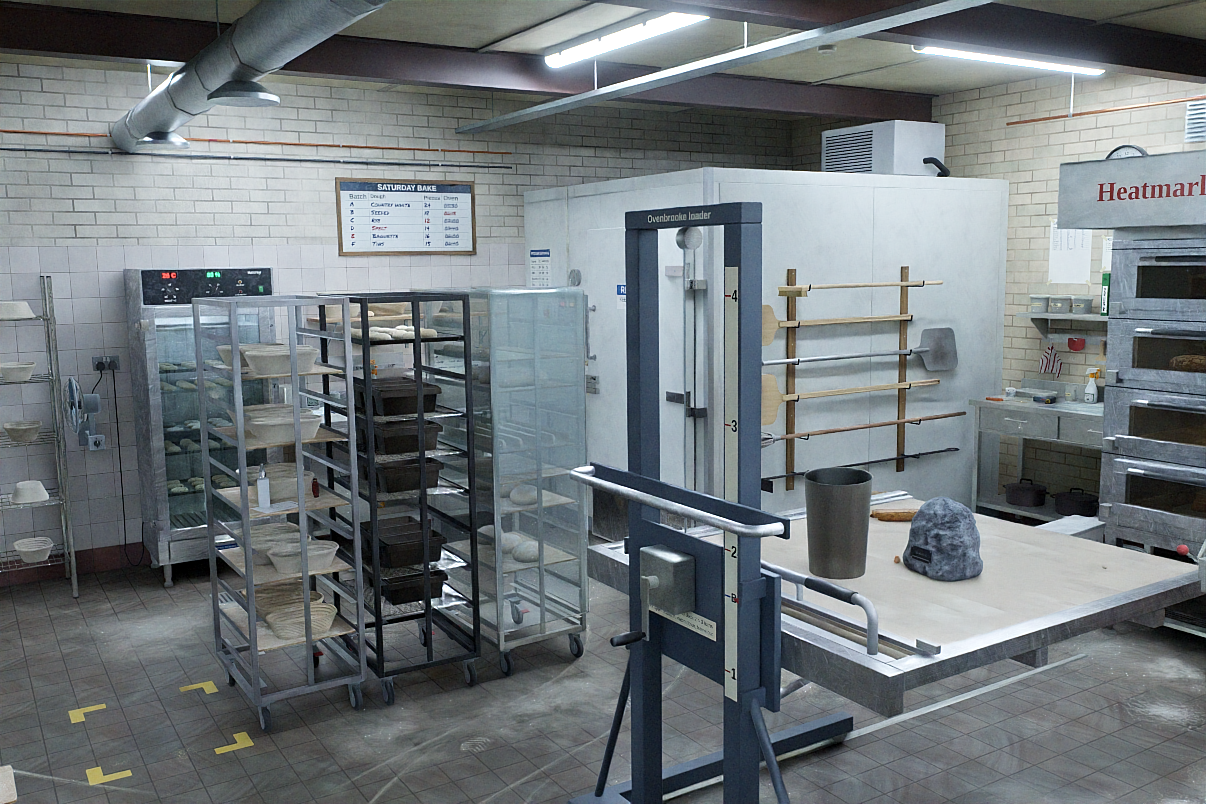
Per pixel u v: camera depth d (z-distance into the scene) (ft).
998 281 23.854
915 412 22.862
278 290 22.503
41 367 20.286
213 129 21.469
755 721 8.771
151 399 19.429
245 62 12.005
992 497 23.359
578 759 12.929
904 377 22.477
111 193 20.605
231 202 21.806
